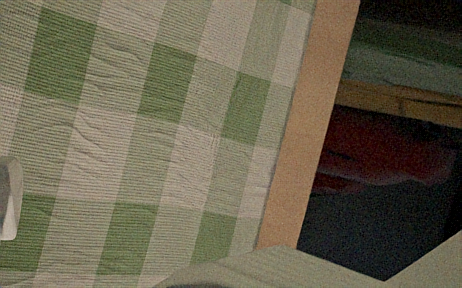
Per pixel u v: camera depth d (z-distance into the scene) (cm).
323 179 220.9
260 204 63.4
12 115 44.9
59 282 49.9
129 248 53.8
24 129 45.7
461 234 12.7
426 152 210.5
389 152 209.8
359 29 104.3
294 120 65.2
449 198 340.3
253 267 9.3
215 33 55.7
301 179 67.6
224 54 56.8
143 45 51.0
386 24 144.5
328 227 274.1
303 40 63.1
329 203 271.4
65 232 49.5
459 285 11.5
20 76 44.8
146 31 50.9
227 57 57.1
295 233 68.6
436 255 12.2
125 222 53.1
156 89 52.6
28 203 46.9
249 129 60.5
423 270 11.8
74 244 50.2
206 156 57.7
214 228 59.9
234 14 56.7
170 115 54.1
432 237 335.9
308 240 266.6
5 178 15.2
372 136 210.9
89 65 48.2
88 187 50.1
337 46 67.5
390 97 172.8
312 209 264.5
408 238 319.9
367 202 290.1
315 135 67.8
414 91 160.7
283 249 9.9
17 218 15.7
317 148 68.4
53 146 47.4
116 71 49.8
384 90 172.5
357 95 176.4
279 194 65.7
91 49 48.0
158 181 54.6
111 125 50.4
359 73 114.8
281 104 62.7
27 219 47.1
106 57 49.0
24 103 45.3
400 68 110.1
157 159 54.1
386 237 306.1
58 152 47.8
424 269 11.9
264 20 59.2
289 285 9.0
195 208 57.9
